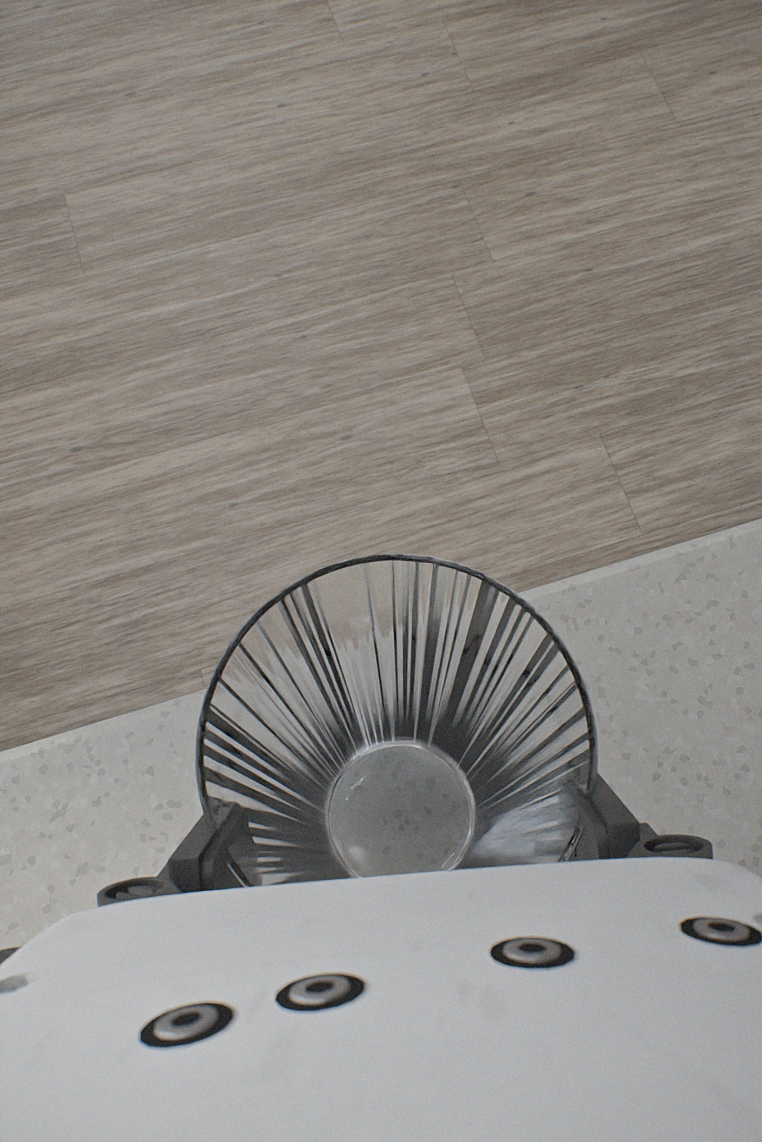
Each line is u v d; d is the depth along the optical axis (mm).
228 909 125
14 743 1212
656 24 1611
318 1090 75
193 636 1258
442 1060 78
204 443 1352
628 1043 80
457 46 1597
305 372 1390
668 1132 68
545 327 1413
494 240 1465
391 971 96
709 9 1621
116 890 166
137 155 1524
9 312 1427
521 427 1358
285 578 1284
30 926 310
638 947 100
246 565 1290
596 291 1433
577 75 1574
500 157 1519
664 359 1393
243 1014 90
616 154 1519
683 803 322
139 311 1426
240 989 96
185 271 1450
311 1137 69
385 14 1622
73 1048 89
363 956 101
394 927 109
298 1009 89
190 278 1445
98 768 327
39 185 1506
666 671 337
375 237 1469
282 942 108
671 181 1501
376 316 1421
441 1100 72
